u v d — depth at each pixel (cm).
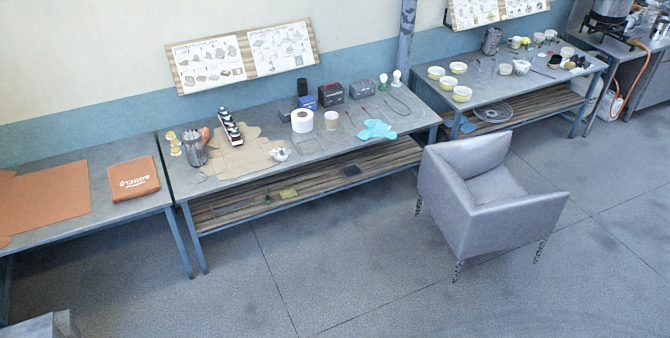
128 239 352.6
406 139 369.0
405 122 329.2
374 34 356.1
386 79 356.0
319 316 302.0
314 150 304.8
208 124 329.5
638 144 433.8
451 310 304.5
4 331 242.0
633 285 317.5
